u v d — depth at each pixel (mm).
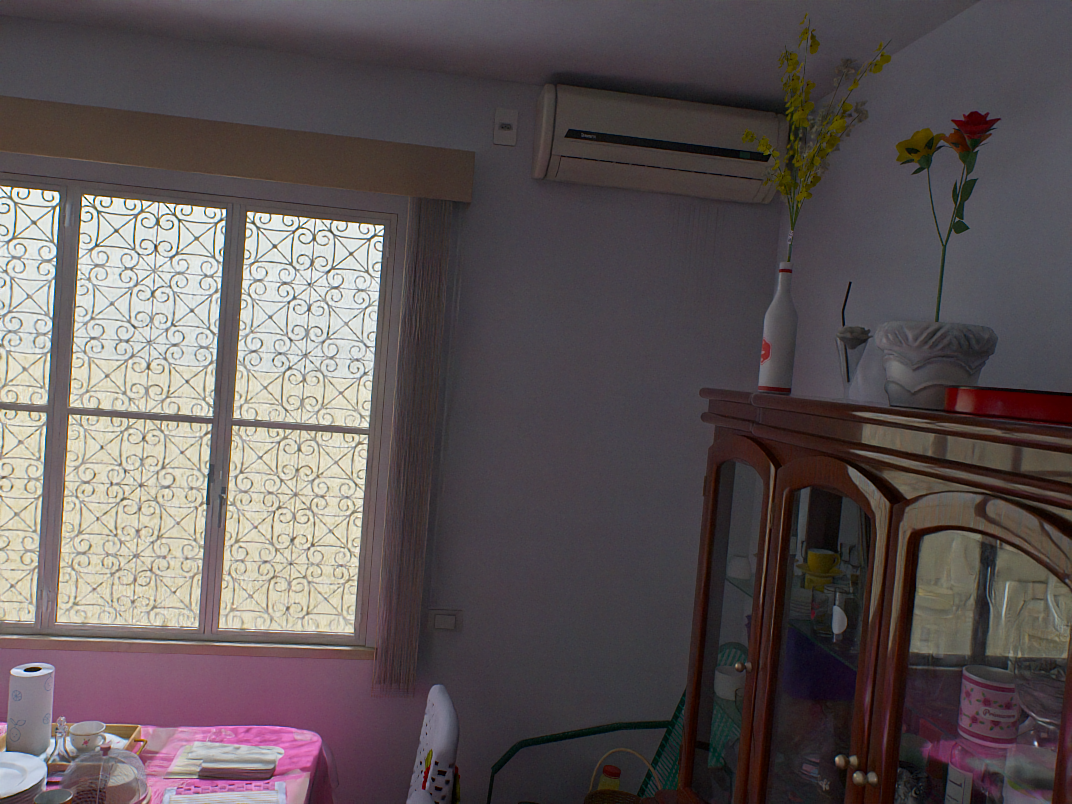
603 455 3019
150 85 2744
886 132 2408
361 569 2929
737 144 2820
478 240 2917
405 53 2718
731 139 2816
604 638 3055
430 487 2811
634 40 2457
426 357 2914
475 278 2923
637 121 2770
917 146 1583
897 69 2376
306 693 2918
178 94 2757
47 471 2770
